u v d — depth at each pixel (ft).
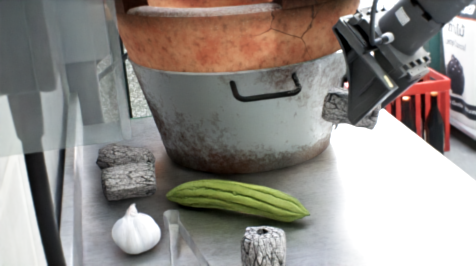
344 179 3.356
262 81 3.254
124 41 3.503
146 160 3.513
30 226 2.156
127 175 3.290
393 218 2.963
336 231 2.898
